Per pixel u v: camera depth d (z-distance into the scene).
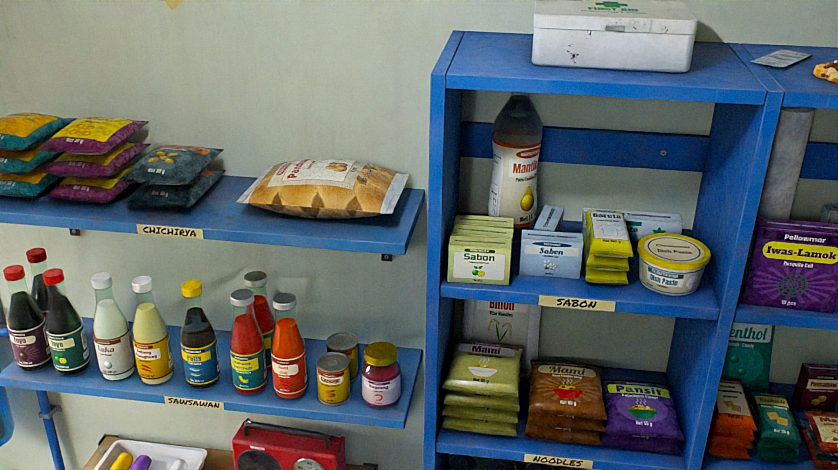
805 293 1.132
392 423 1.383
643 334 1.490
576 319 1.496
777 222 1.113
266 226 1.274
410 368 1.513
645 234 1.327
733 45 1.220
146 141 1.460
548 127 1.328
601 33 1.057
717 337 1.163
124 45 1.384
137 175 1.280
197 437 1.764
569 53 1.074
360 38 1.320
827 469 1.272
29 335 1.444
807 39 1.223
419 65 1.326
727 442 1.294
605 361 1.528
